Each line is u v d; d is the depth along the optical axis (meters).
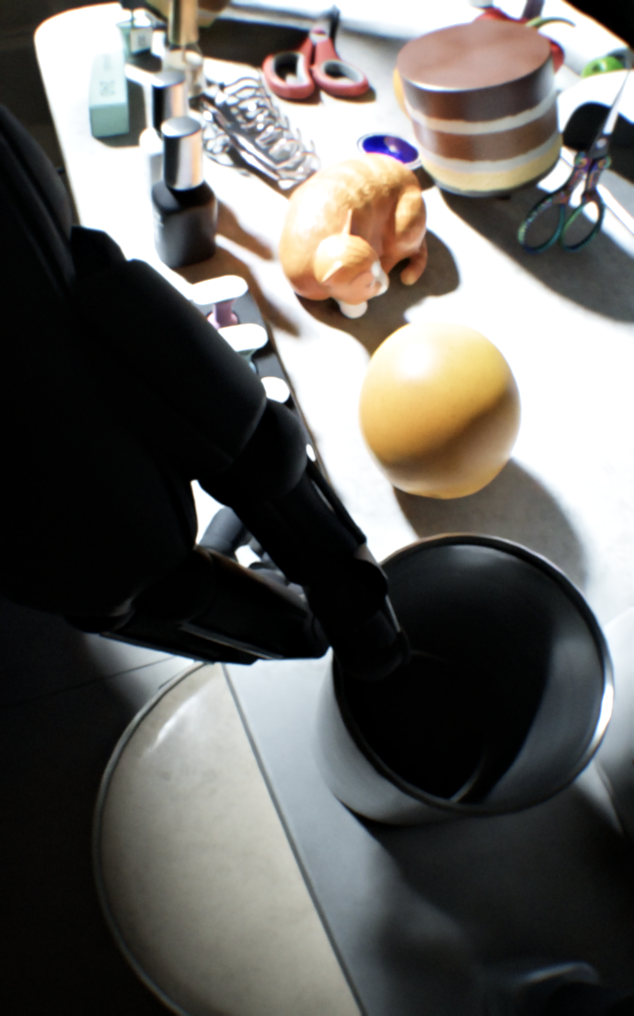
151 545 0.099
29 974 0.751
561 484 0.299
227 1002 0.405
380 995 0.191
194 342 0.095
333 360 0.321
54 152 1.608
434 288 0.354
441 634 0.235
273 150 0.372
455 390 0.237
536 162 0.346
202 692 0.522
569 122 0.423
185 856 0.453
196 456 0.099
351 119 0.436
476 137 0.330
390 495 0.288
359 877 0.212
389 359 0.251
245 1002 0.406
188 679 0.536
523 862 0.218
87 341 0.087
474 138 0.331
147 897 0.438
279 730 0.235
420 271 0.349
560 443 0.311
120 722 0.949
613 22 2.660
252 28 0.508
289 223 0.323
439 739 0.231
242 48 0.484
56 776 0.898
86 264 0.089
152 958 0.420
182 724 0.506
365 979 0.194
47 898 0.810
